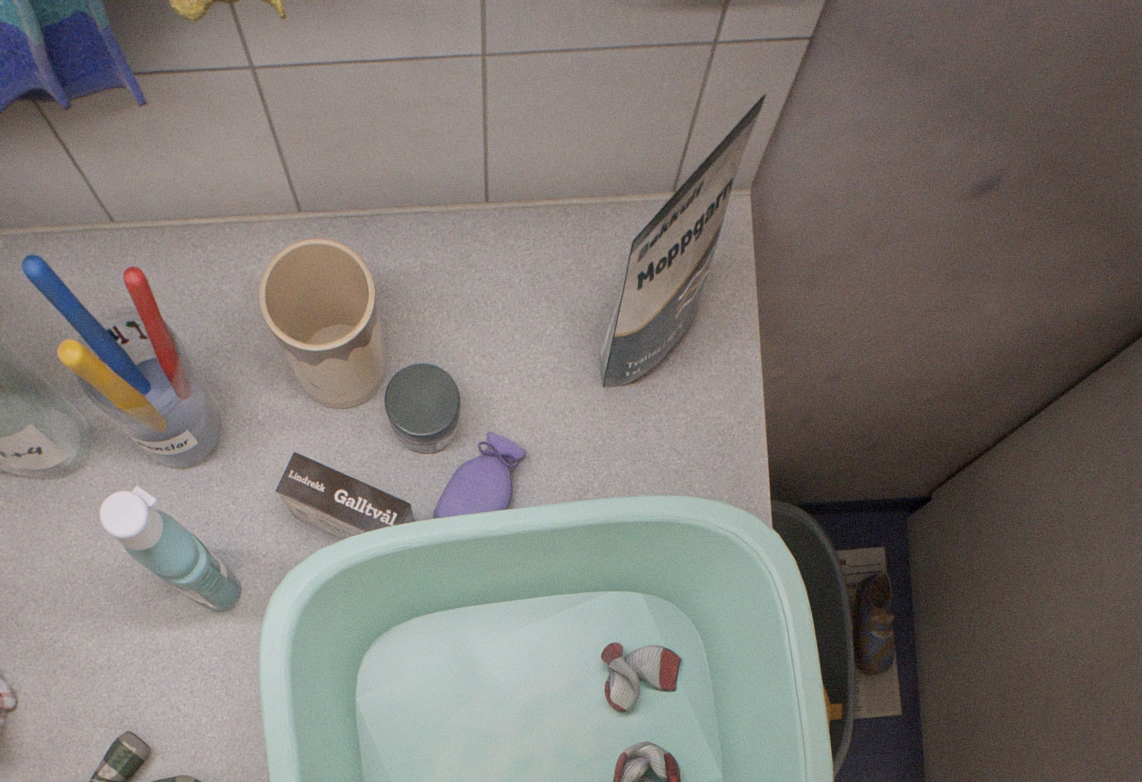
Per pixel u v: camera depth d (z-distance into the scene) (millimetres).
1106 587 1134
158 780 734
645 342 696
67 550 754
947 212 819
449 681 746
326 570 636
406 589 697
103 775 729
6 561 754
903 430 1307
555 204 762
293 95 638
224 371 759
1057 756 1252
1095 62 658
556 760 744
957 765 1525
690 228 612
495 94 647
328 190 736
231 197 738
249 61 608
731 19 596
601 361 740
